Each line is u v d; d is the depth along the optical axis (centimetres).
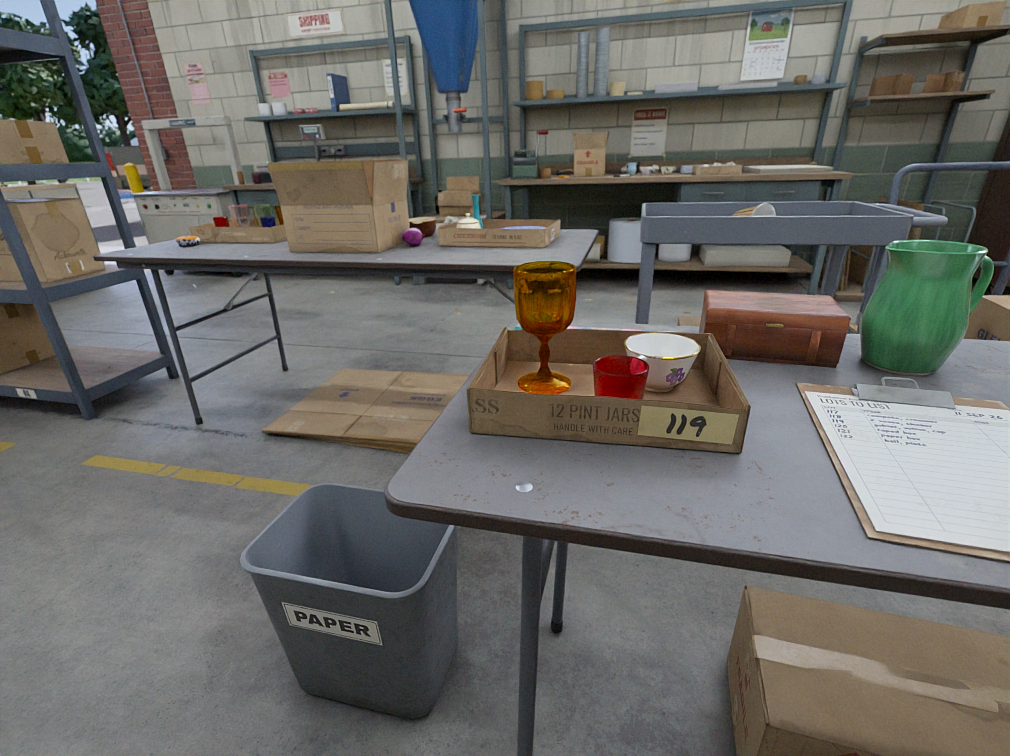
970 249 67.2
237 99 489.8
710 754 94.4
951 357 75.8
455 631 112.5
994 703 78.9
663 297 385.3
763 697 81.3
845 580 39.4
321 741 98.6
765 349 75.4
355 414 217.0
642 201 438.7
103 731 101.6
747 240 151.0
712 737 97.1
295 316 368.2
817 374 71.7
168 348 262.4
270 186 433.2
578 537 44.2
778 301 77.5
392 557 115.5
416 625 88.8
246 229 202.7
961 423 57.2
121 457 197.0
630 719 100.6
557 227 190.5
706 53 384.5
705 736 97.3
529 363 77.6
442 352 291.7
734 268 384.1
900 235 141.0
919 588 38.1
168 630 123.1
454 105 402.2
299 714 103.5
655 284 423.0
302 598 90.6
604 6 388.0
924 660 85.8
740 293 82.4
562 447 56.0
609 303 374.6
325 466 186.9
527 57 414.8
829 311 72.2
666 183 419.7
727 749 95.1
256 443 203.7
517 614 124.3
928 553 40.0
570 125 427.8
